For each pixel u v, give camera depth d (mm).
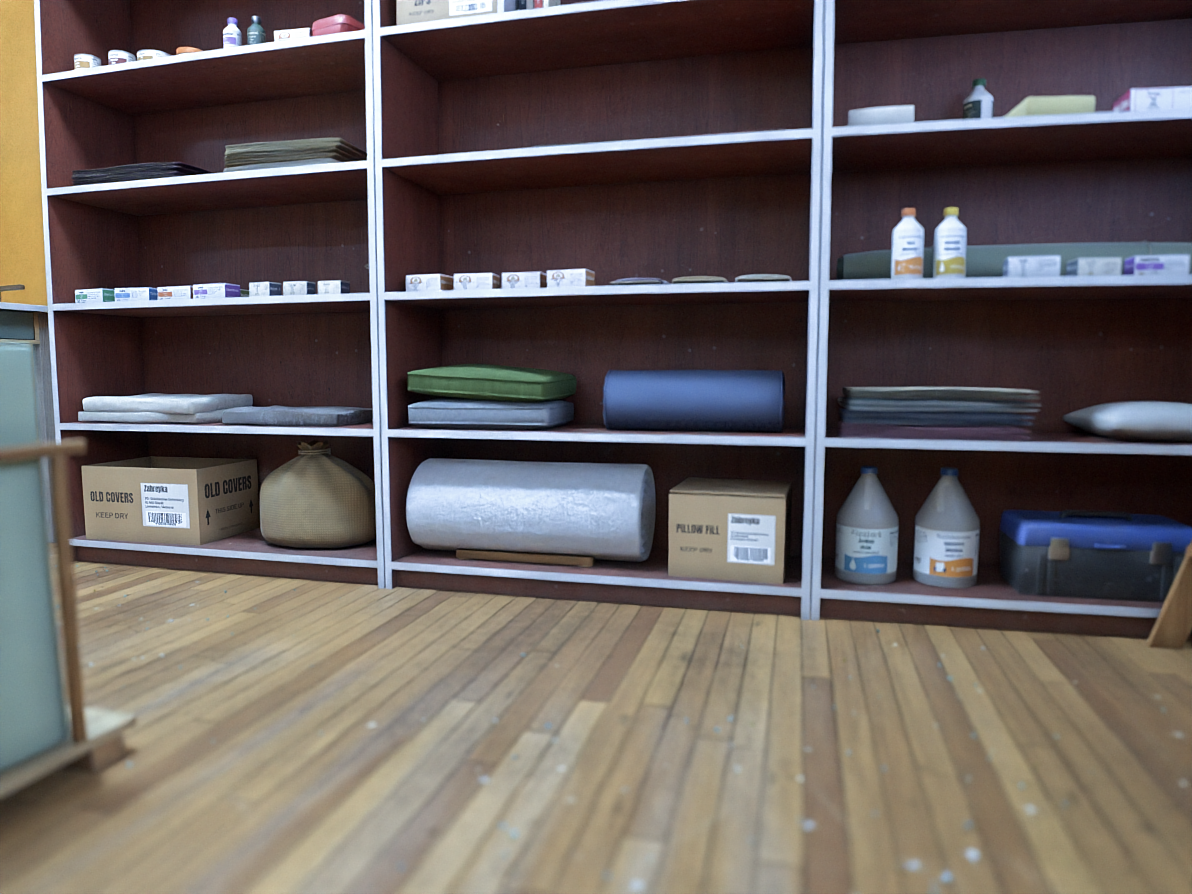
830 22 1819
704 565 2059
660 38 2118
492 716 1412
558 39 2125
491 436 2123
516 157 2039
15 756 1093
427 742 1310
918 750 1279
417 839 1034
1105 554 1836
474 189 2397
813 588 1954
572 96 2340
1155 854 986
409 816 1088
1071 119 1717
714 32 2078
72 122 2486
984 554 2184
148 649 1738
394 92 2179
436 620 1961
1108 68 1995
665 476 2383
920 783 1174
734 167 2136
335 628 1895
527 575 2136
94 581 2303
